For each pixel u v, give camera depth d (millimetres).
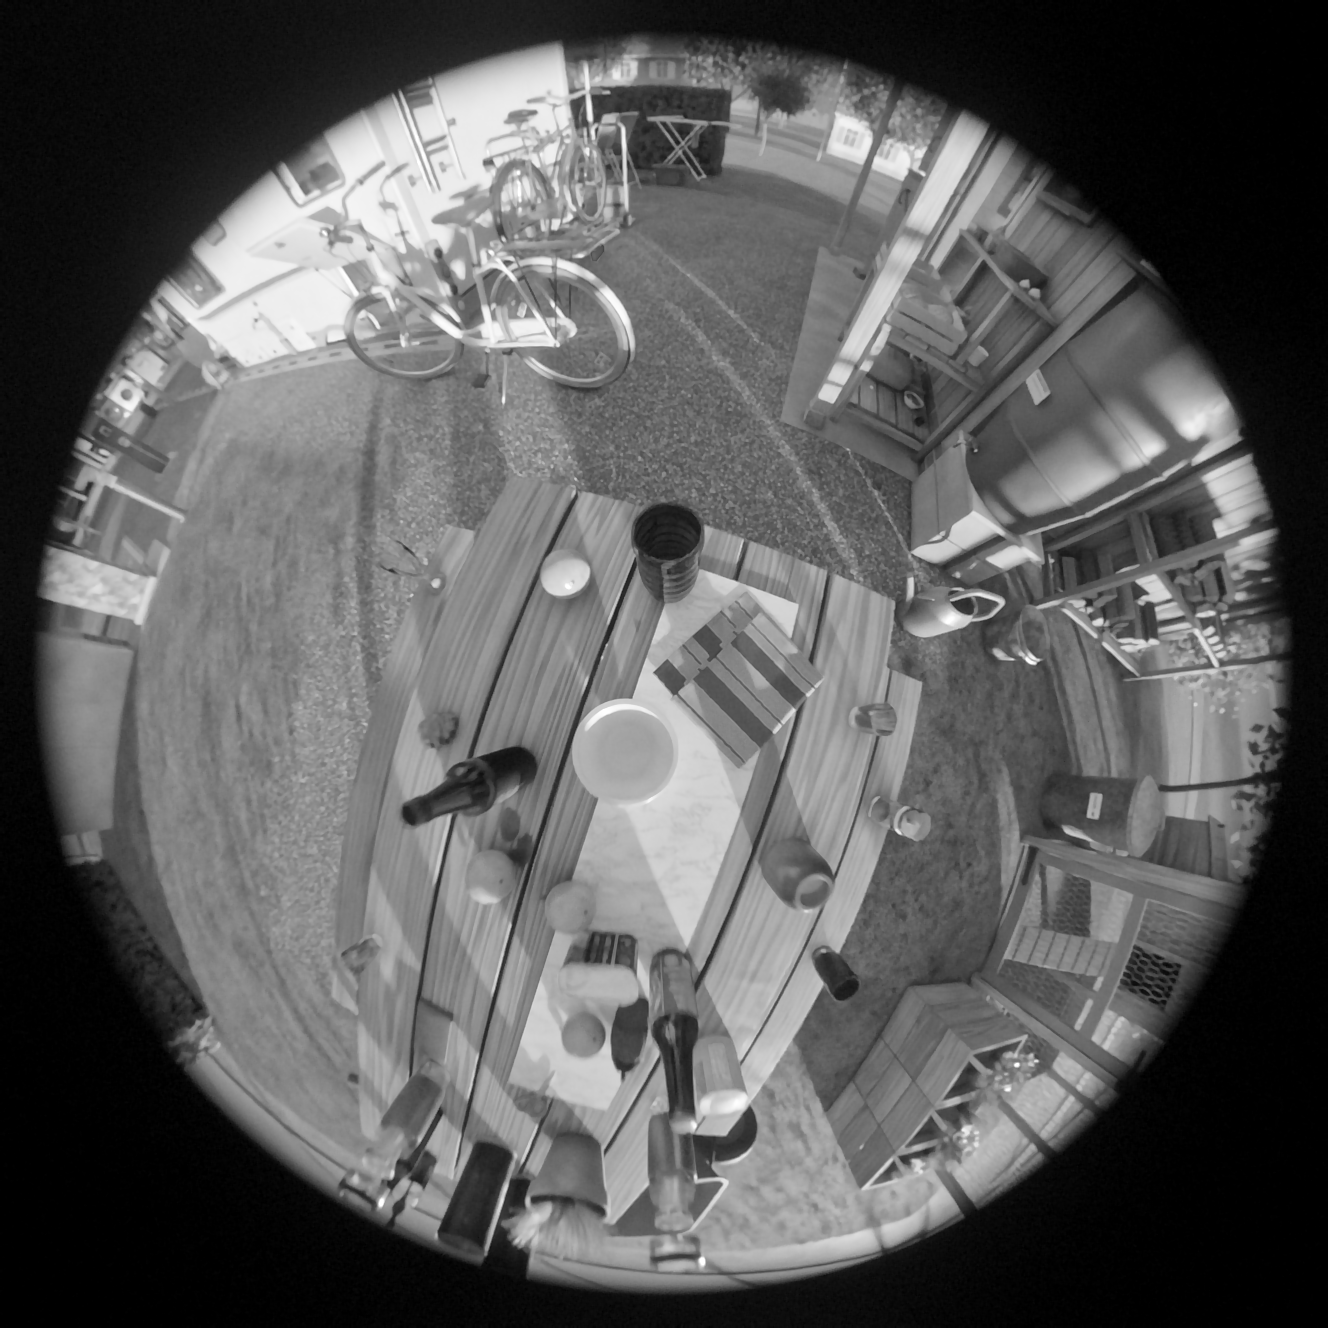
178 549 1200
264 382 1498
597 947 332
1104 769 1184
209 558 1189
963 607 1100
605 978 292
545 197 1076
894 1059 787
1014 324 650
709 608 446
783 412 1418
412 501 1273
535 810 399
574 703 423
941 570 1313
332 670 1134
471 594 441
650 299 1584
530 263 699
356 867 620
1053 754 1189
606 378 1294
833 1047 932
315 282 967
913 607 1142
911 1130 483
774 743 424
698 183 2379
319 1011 819
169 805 910
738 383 1444
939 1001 854
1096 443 430
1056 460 564
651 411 1383
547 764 410
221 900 862
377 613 1183
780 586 459
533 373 1422
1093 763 1188
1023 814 1133
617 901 381
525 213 1062
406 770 398
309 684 1118
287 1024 758
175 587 1149
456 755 405
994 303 730
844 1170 710
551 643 434
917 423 1293
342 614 1167
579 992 287
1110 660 1313
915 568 1305
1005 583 1331
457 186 776
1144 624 991
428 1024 318
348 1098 686
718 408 1403
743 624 443
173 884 807
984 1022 674
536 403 1380
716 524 1289
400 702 699
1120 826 681
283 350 1510
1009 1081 417
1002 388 782
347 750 1085
